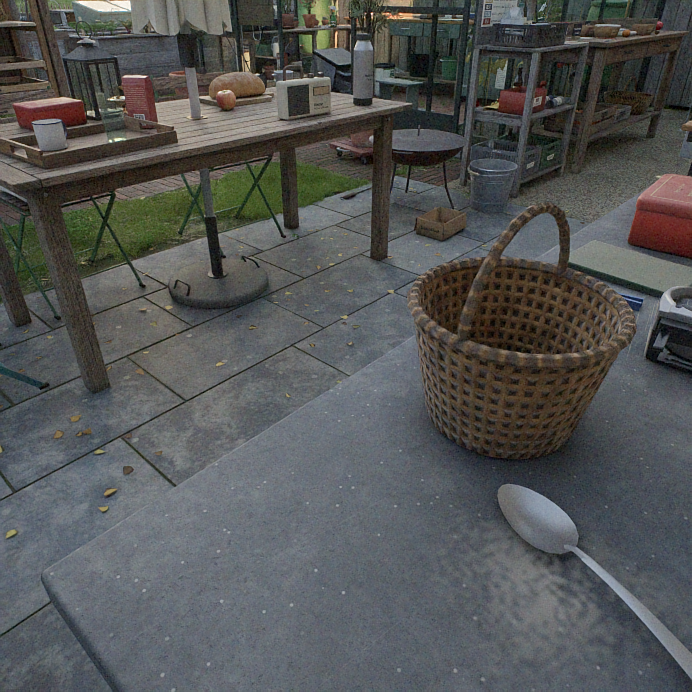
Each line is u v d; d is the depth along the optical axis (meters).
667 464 0.425
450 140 3.259
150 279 2.655
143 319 2.327
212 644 0.307
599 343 0.439
